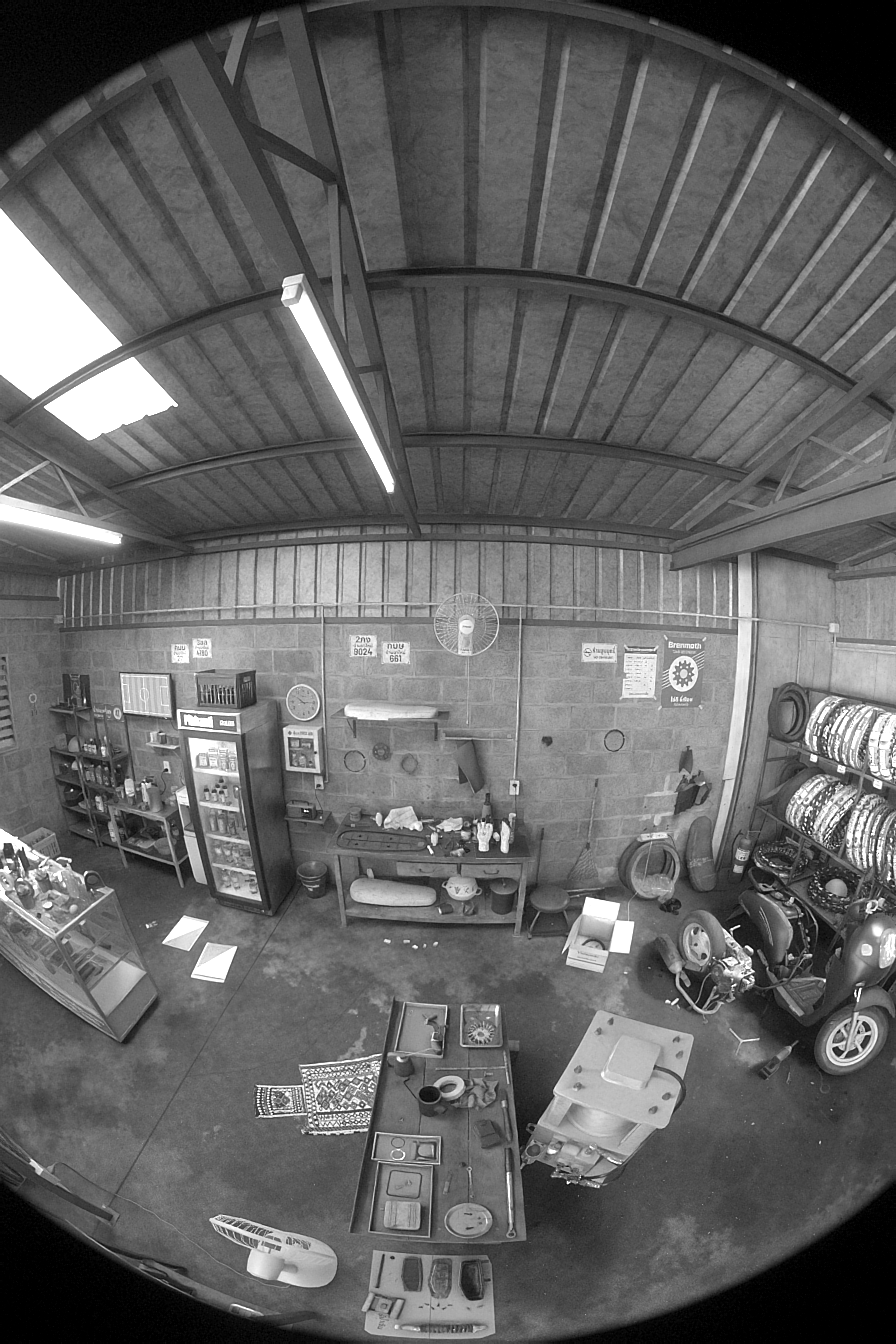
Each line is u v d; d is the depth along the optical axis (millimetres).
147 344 891
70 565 2831
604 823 3060
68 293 523
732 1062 1074
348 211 556
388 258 816
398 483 1759
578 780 3028
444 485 2417
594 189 495
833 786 2029
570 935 2364
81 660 3080
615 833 3067
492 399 1575
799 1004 1139
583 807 3050
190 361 1124
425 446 1870
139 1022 1245
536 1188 636
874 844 1410
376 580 2978
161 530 2510
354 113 264
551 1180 670
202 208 458
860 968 854
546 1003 1880
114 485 1916
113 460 1659
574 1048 1493
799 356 846
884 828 1387
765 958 1788
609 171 424
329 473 2227
